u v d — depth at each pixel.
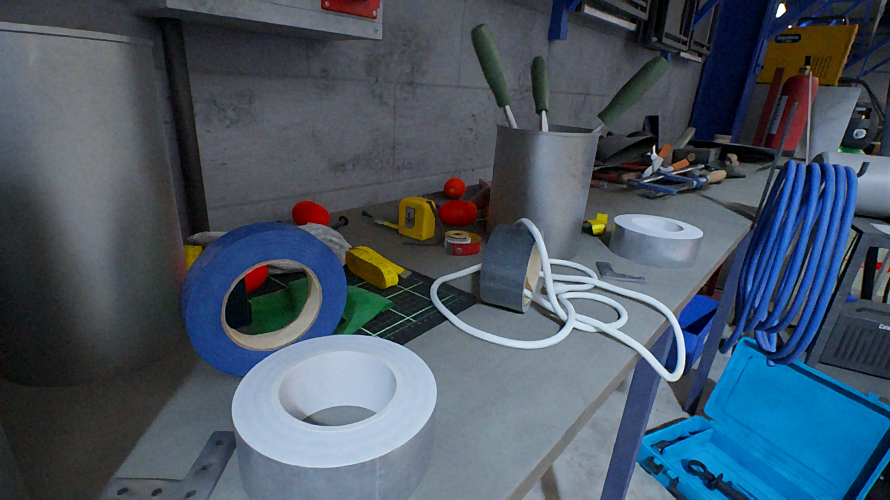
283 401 0.296
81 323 0.334
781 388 1.484
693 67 2.347
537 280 0.540
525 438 0.322
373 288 0.535
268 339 0.376
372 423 0.259
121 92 0.316
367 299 0.482
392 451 0.244
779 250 0.865
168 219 0.377
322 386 0.330
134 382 0.355
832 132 2.485
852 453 1.311
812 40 2.567
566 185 0.617
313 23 0.580
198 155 0.615
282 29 0.603
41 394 0.336
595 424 1.705
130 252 0.344
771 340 1.035
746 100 2.460
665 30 1.552
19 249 0.303
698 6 1.872
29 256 0.306
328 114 0.783
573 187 0.623
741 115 2.477
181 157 0.606
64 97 0.288
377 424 0.259
